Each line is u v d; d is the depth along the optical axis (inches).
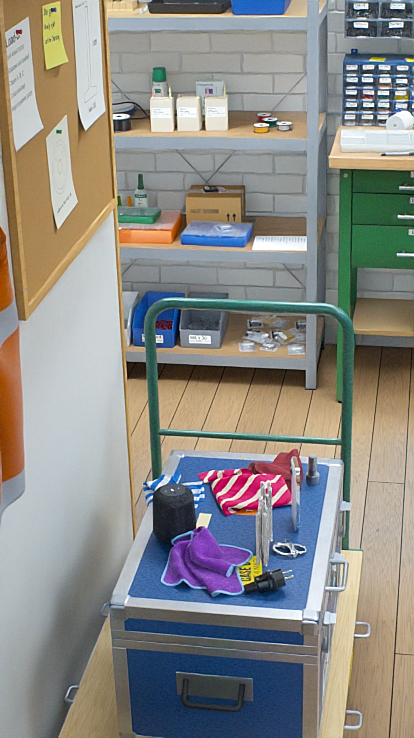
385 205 157.72
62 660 105.41
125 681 94.95
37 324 94.33
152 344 117.83
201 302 115.15
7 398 72.73
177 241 172.18
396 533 140.29
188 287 189.46
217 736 95.80
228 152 179.40
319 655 91.80
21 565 93.00
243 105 176.08
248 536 100.14
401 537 139.50
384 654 120.44
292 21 153.78
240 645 91.59
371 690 115.57
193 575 95.14
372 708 113.23
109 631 112.23
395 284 183.50
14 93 84.64
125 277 190.57
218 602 91.99
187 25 156.24
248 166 179.78
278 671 92.07
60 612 104.21
